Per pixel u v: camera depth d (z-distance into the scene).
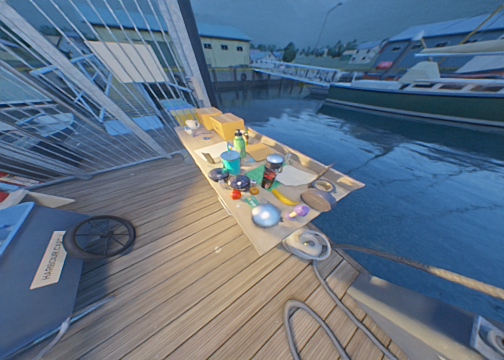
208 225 1.157
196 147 0.865
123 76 1.103
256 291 0.811
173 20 0.820
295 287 0.825
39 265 0.577
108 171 1.782
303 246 0.735
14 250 0.543
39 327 0.483
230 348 0.645
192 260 0.944
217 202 1.358
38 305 0.510
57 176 1.697
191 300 0.780
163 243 1.037
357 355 0.628
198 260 0.965
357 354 0.630
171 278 0.862
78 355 0.630
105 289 0.820
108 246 1.021
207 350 0.640
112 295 0.774
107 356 0.628
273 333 0.681
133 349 0.652
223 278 0.862
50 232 0.683
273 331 0.686
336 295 0.795
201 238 1.067
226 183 0.588
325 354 0.630
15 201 0.985
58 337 0.520
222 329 0.692
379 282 0.733
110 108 1.201
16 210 0.687
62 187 1.540
